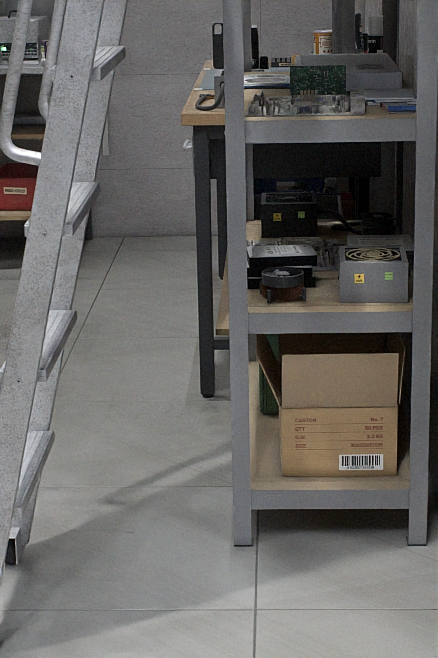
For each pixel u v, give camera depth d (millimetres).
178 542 2948
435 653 2483
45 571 2830
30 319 2287
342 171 3688
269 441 3149
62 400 3837
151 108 5637
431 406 3231
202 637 2557
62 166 2211
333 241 3354
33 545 2949
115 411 3741
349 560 2848
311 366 2855
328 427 2909
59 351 2480
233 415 2836
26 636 2574
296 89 2915
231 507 3116
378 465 2932
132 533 2995
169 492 3205
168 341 4351
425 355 2783
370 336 3170
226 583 2762
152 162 5702
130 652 2510
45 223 2239
